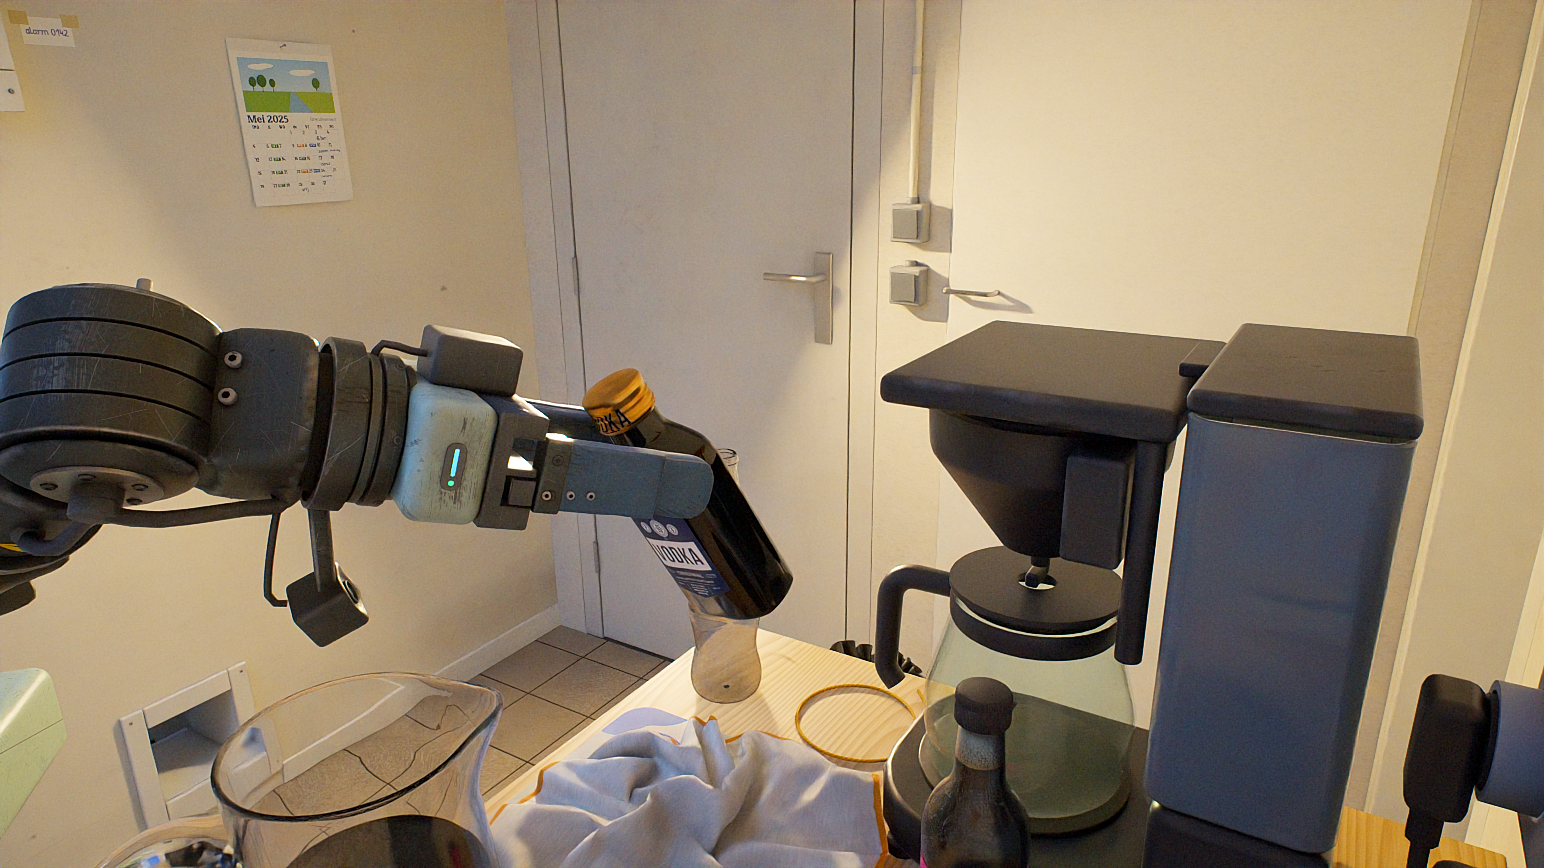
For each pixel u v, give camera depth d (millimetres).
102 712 1737
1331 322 1516
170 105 1679
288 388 358
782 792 666
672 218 2164
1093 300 1700
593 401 444
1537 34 1232
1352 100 1426
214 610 1883
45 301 326
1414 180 1413
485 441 376
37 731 881
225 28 1737
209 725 2030
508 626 2577
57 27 1524
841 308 1997
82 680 1701
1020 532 553
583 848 597
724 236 2103
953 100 1758
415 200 2128
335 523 2081
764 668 837
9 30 1474
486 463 380
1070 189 1671
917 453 1991
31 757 866
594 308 2361
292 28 1839
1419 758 376
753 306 2112
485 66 2234
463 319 2291
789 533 2227
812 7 1856
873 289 1945
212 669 1898
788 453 2168
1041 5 1617
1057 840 574
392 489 384
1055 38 1619
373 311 2081
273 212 1862
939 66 1755
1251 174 1520
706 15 1982
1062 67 1625
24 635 1614
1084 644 556
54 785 1689
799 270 2026
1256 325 568
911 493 2024
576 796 664
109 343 325
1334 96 1436
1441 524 1406
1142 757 648
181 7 1671
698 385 2253
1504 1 1325
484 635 2507
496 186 2315
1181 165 1569
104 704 1738
